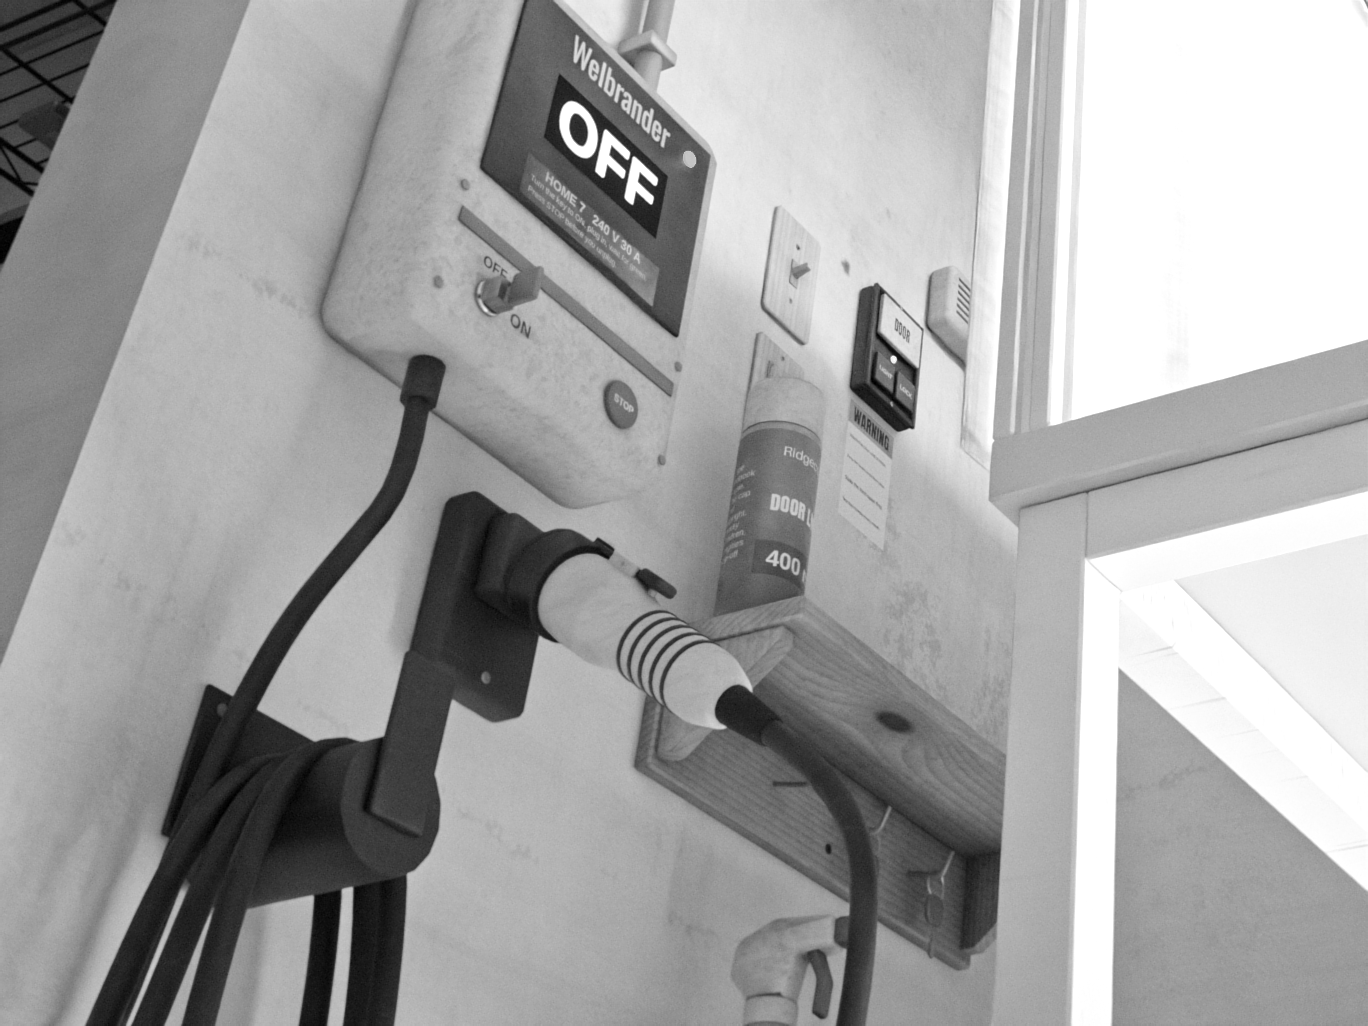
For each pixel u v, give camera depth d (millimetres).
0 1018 1076
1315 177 1572
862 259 2087
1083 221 1044
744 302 1876
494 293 1405
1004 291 1007
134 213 1342
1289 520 879
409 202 1418
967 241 2306
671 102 1861
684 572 1689
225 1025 1193
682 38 1906
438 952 1349
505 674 1430
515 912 1419
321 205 1441
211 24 1441
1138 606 942
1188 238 1277
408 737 1197
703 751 1621
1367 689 1069
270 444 1342
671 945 1550
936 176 2283
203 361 1312
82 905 1134
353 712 1341
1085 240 1039
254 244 1377
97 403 1235
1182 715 1019
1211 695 1002
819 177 2057
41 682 1150
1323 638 1029
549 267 1488
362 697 1351
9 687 1132
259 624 1294
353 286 1392
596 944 1480
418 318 1379
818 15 2146
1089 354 1096
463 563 1424
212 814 1164
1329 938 1834
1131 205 1236
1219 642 1012
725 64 1960
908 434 2072
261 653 1245
